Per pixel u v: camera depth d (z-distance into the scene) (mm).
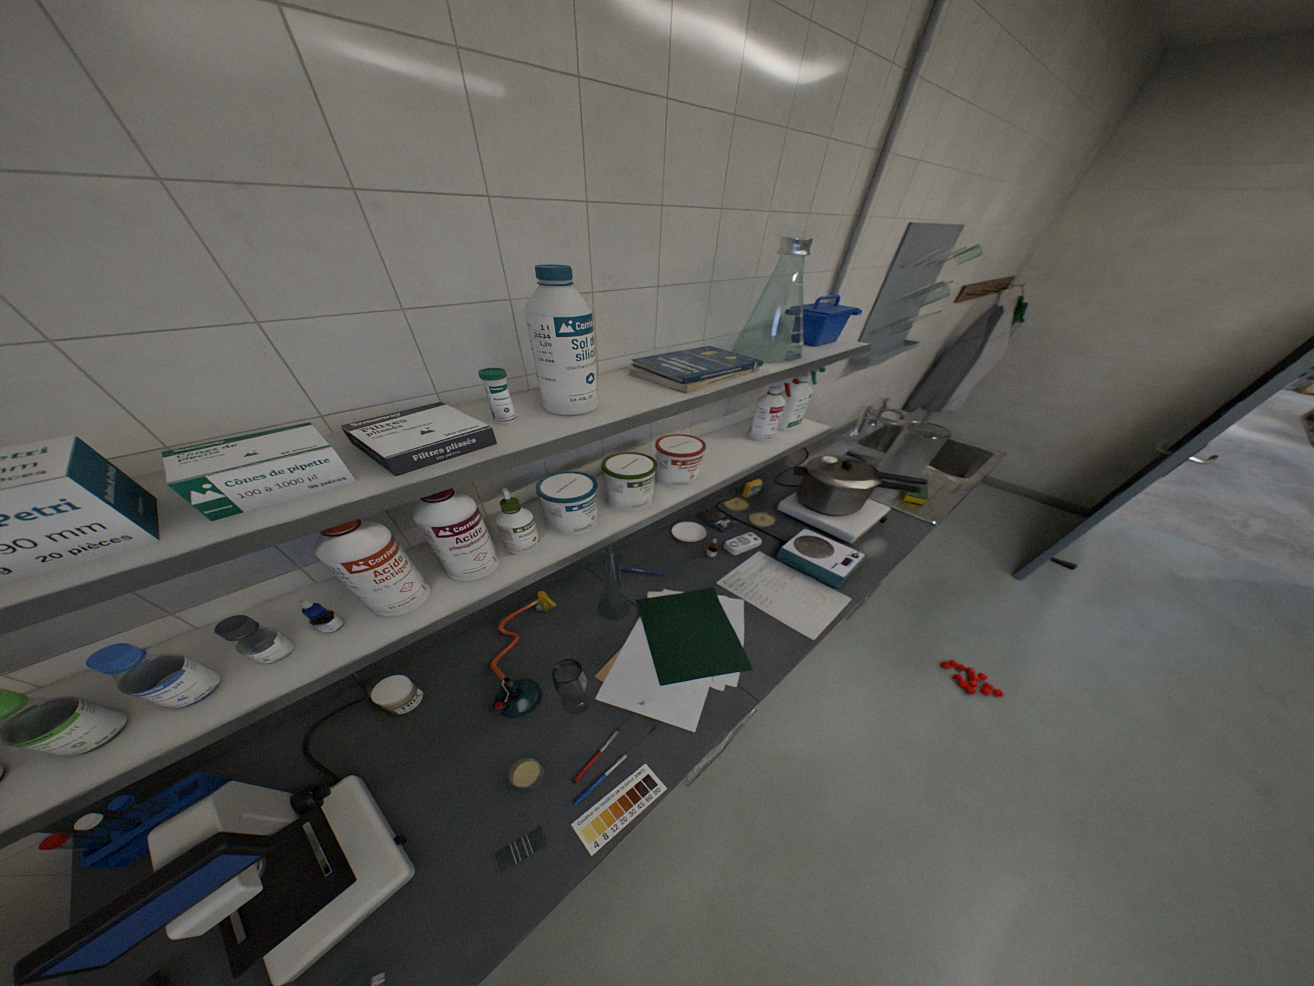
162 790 734
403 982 561
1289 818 1405
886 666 1838
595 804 736
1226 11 1439
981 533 2655
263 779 752
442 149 475
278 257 443
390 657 912
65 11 300
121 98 333
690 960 1095
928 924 1165
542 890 641
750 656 995
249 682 554
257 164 397
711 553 1263
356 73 402
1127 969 1106
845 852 1292
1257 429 4229
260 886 456
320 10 368
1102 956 1124
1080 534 1997
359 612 654
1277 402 4940
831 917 1171
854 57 762
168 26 327
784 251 798
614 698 895
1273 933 1172
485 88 467
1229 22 1513
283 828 582
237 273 431
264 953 485
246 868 437
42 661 526
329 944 565
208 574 589
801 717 1638
